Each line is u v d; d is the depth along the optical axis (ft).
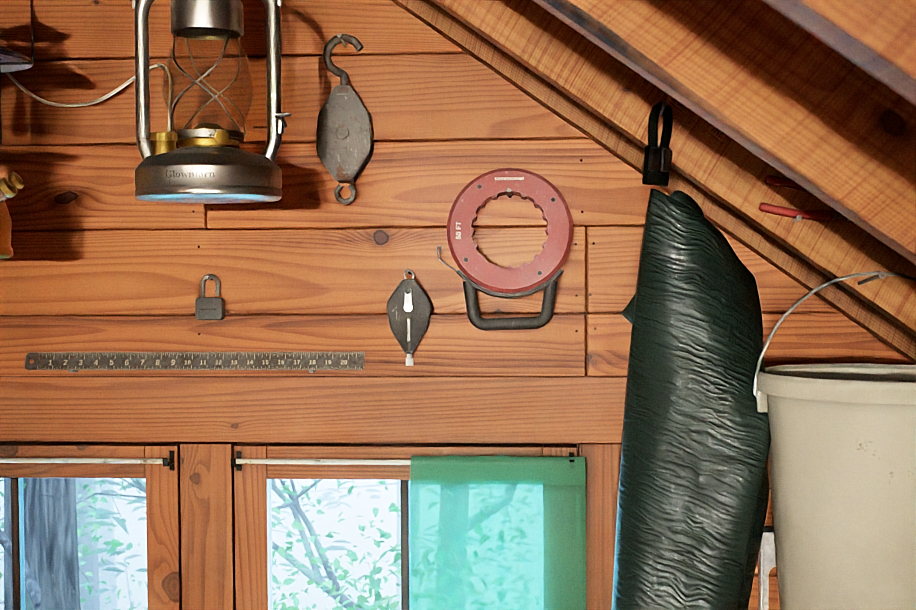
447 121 6.536
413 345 6.504
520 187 6.399
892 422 4.620
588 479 6.488
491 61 6.353
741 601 5.447
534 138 6.520
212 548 6.637
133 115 6.649
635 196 6.483
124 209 6.670
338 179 6.448
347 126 6.446
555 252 6.367
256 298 6.636
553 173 6.508
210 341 6.663
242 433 6.602
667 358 5.116
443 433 6.529
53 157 6.687
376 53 6.562
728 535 5.010
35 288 6.716
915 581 4.681
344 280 6.600
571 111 6.334
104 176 6.671
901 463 4.631
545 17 5.385
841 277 5.046
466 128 6.531
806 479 4.827
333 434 6.569
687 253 5.140
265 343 6.643
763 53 3.826
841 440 4.705
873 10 2.309
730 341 5.104
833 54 3.812
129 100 6.648
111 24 6.641
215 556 6.638
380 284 6.588
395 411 6.542
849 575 4.742
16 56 5.396
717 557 5.018
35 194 6.701
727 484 5.008
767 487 5.477
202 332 6.664
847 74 3.811
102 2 6.640
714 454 5.032
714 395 5.053
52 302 6.713
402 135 6.555
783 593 5.045
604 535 6.492
